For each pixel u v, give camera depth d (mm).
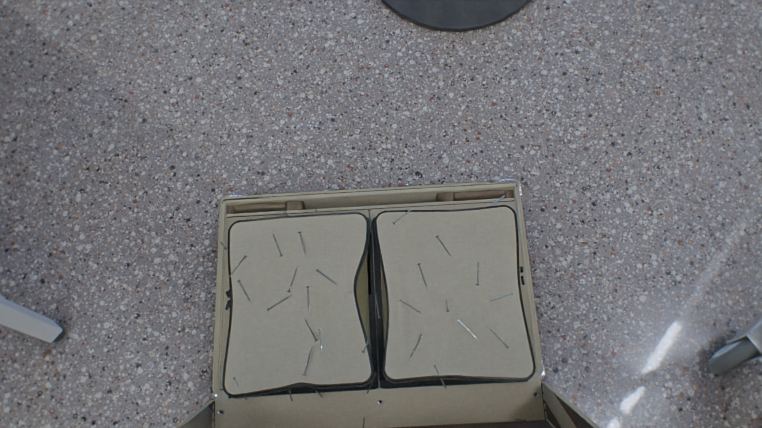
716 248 1316
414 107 1436
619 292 1291
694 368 1241
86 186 1393
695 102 1423
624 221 1338
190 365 1265
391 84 1456
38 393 1254
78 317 1301
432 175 1382
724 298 1282
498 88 1446
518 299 1122
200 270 1326
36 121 1447
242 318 1124
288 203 1253
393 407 1108
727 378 1233
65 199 1384
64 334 1290
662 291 1290
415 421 1103
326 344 1107
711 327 1265
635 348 1255
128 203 1378
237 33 1509
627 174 1372
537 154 1392
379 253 1154
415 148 1404
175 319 1295
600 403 1224
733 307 1276
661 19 1493
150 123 1438
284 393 1118
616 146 1393
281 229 1175
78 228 1362
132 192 1386
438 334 1107
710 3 1504
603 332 1266
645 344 1257
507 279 1134
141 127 1435
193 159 1407
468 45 1484
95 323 1296
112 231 1358
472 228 1167
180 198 1379
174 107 1450
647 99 1428
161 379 1258
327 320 1121
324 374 1086
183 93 1461
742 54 1459
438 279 1137
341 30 1505
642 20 1494
